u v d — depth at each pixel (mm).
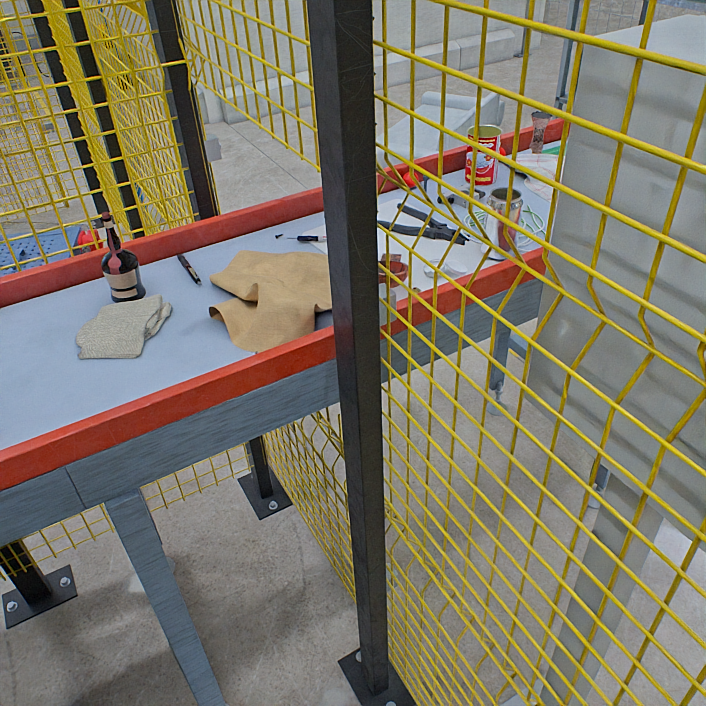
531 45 5525
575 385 776
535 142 1487
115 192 2842
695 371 614
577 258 699
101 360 1022
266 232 1325
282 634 1619
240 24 4242
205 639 1618
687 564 495
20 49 6220
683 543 1768
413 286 1142
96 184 3267
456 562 1753
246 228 1322
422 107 4158
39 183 3844
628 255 636
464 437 2107
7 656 1608
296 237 1303
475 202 561
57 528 1901
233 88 1024
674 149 552
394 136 3786
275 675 1541
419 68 4992
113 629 1650
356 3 582
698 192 546
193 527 1881
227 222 1293
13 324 1110
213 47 4234
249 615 1662
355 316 793
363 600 1255
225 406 944
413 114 597
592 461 2005
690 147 372
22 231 3376
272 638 1612
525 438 2092
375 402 904
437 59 5029
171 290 1171
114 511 928
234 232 1313
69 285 1199
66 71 2875
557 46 5612
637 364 676
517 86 4832
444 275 655
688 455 658
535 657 1546
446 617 1634
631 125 581
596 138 620
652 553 1748
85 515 1933
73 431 838
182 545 1835
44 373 1004
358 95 632
